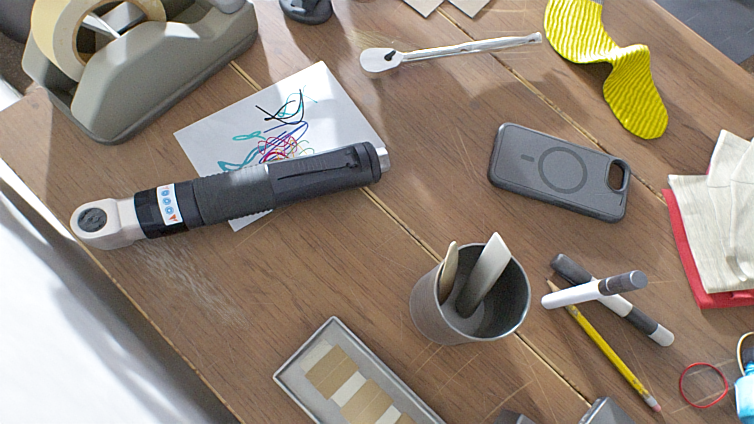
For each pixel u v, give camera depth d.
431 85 0.508
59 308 0.322
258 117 0.473
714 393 0.438
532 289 0.449
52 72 0.411
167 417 0.326
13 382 0.211
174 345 0.398
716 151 0.518
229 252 0.427
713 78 0.557
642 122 0.518
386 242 0.447
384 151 0.441
